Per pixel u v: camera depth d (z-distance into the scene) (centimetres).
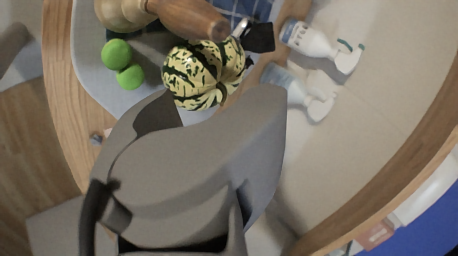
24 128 59.0
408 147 32.0
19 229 71.3
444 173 19.0
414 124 33.2
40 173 80.8
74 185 112.9
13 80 40.5
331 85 47.4
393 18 28.0
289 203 70.1
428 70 26.1
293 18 39.0
